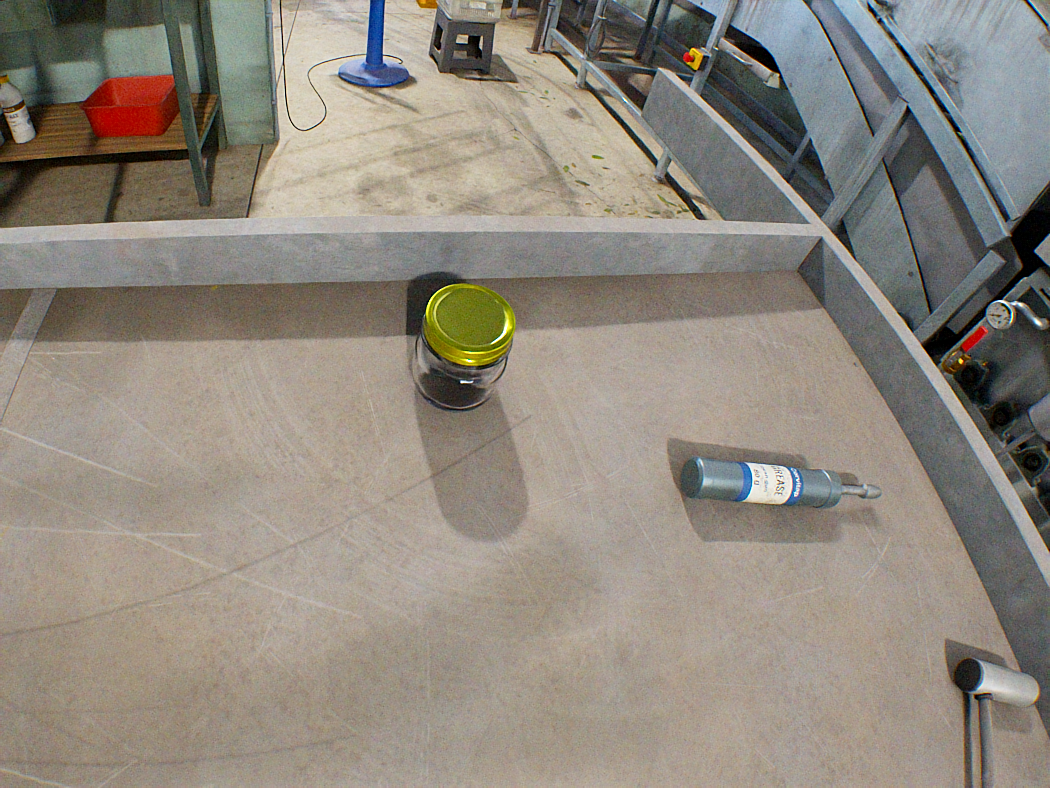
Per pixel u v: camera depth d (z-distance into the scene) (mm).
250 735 239
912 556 323
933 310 932
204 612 293
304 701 259
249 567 320
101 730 223
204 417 404
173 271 493
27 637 254
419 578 327
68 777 196
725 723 247
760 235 559
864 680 252
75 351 433
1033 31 581
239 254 488
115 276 487
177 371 433
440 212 1803
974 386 769
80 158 1906
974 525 317
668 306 549
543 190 1971
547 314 524
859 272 526
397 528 353
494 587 325
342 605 309
